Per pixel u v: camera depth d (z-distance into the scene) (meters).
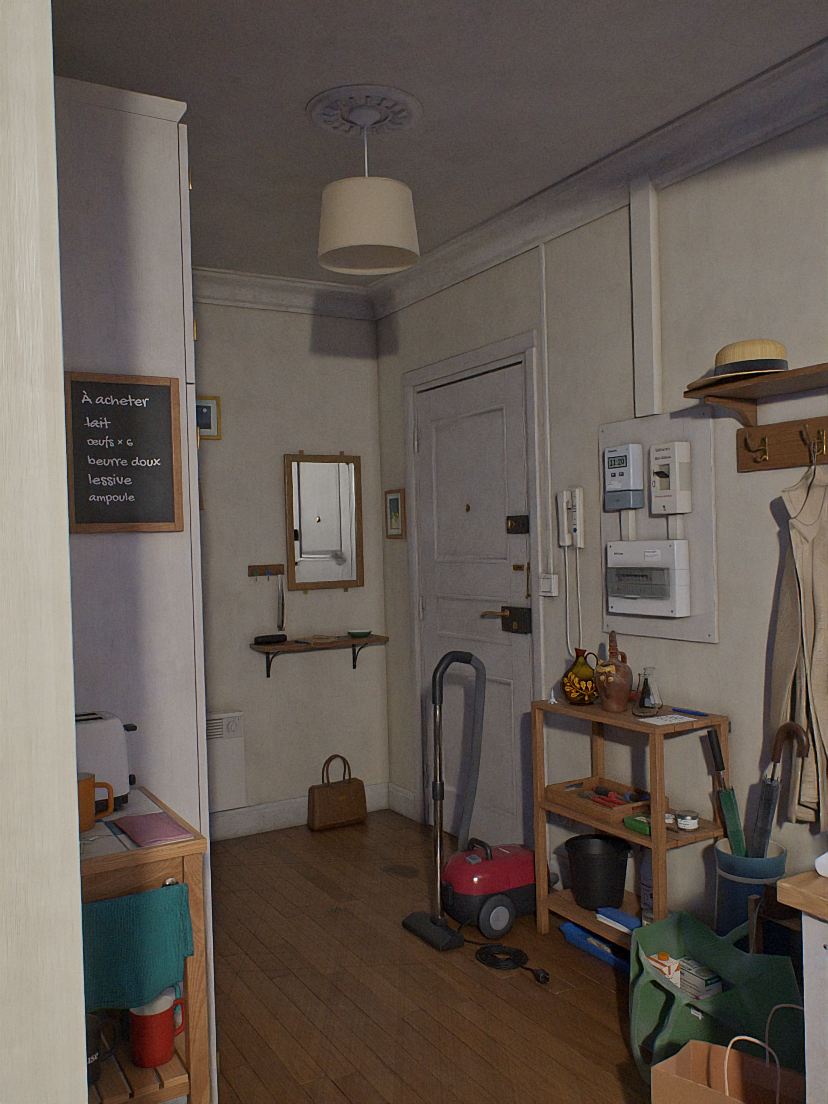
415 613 4.553
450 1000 2.812
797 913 2.444
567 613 3.524
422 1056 2.511
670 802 3.154
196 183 3.271
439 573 4.378
